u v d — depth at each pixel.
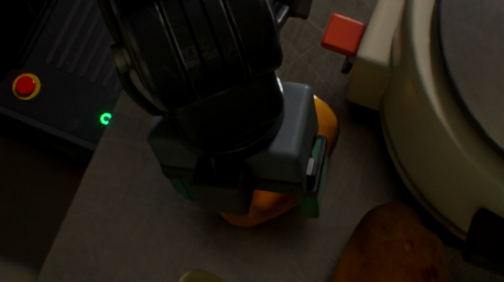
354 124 0.639
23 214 1.545
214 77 0.383
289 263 0.607
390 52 0.544
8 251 1.524
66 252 0.611
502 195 0.463
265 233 0.614
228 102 0.426
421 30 0.488
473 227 0.489
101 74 1.356
